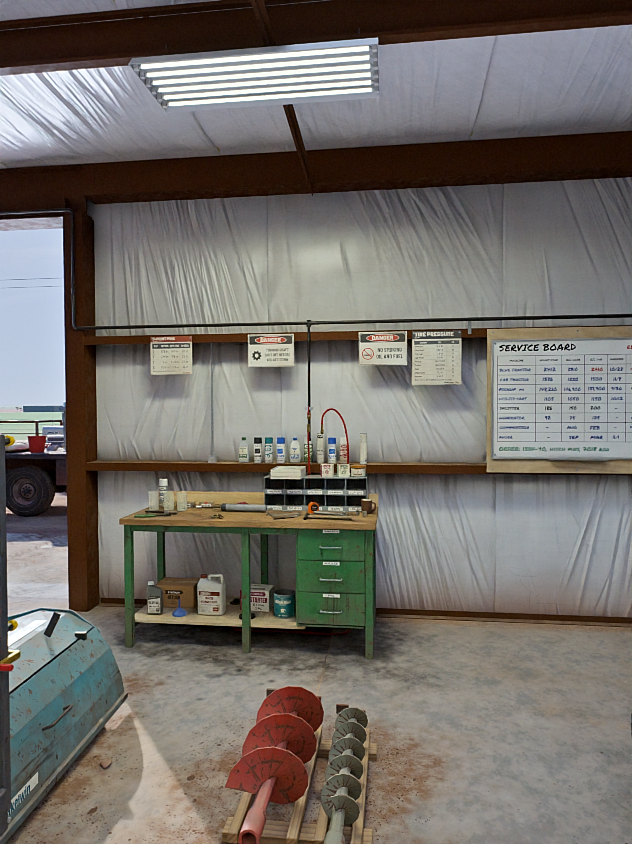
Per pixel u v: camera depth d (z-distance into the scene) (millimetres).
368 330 4748
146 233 5007
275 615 4278
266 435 4923
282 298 4875
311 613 4028
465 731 3096
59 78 3687
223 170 4703
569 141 4369
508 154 4426
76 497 4927
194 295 4970
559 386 4399
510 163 4426
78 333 4887
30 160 4778
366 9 3107
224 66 3101
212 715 3270
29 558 6722
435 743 2987
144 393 5039
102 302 5075
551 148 4386
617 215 4529
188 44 3232
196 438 5005
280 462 4786
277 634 4433
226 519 4115
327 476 4490
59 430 13498
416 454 4789
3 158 4693
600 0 2961
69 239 4876
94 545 5051
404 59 3475
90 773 2755
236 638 4360
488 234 4656
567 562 4634
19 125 4173
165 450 5050
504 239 4638
